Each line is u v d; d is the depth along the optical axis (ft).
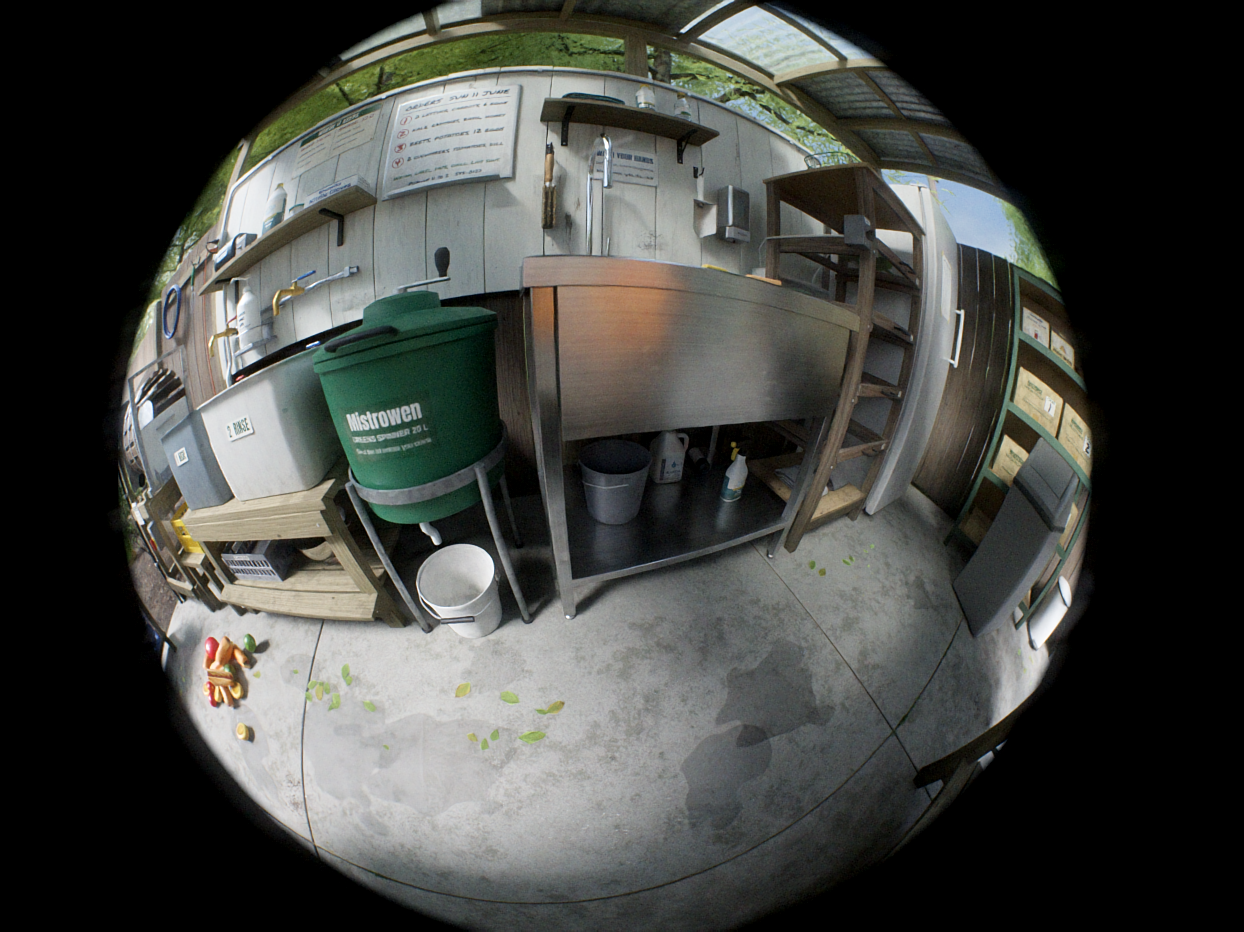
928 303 1.996
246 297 1.234
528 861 0.644
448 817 0.858
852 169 1.174
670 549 2.713
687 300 1.467
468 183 2.031
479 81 1.134
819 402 2.149
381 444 1.416
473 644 2.379
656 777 1.380
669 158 2.331
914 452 3.396
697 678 2.146
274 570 1.713
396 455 1.481
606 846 0.836
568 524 3.007
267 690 0.999
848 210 2.105
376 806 0.663
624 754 1.575
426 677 1.976
